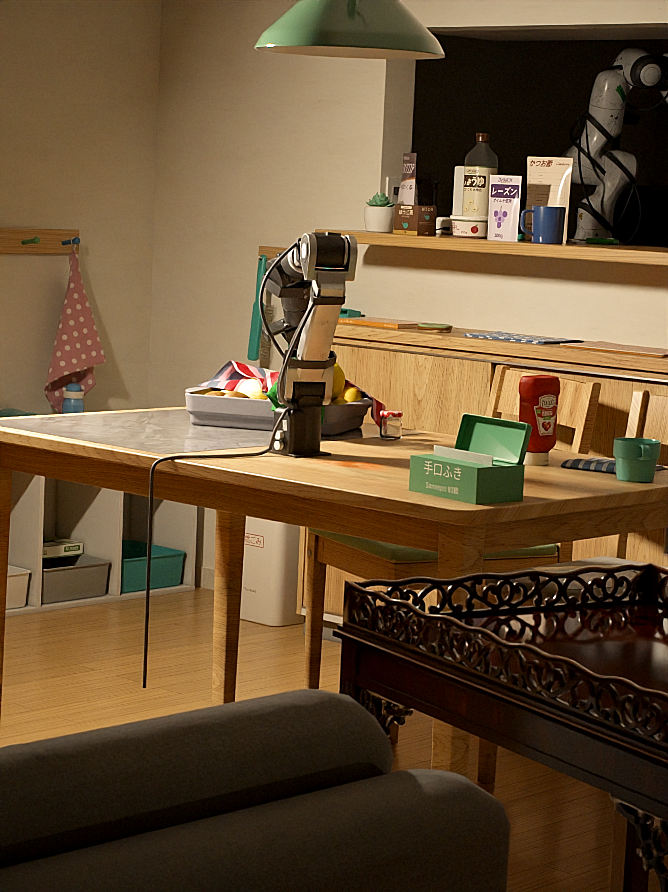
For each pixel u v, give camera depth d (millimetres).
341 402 4552
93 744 1776
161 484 4100
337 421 4448
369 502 3671
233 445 4234
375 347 5669
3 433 4325
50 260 6352
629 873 2886
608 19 5450
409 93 6038
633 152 8331
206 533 6541
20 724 4856
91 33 6366
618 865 2898
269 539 5991
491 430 3736
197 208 6490
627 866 2886
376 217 5789
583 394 4965
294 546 6013
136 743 1798
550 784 4560
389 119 5992
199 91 6457
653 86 6733
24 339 6316
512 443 3691
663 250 5240
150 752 1794
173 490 4078
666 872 2140
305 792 1904
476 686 2395
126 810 1745
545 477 3976
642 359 5084
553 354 5258
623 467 3969
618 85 6760
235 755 1841
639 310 5436
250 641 5826
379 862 1803
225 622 4959
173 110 6537
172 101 6537
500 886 1925
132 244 6571
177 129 6529
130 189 6541
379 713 2608
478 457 3653
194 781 1801
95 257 6473
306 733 1910
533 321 5663
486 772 4533
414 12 5877
